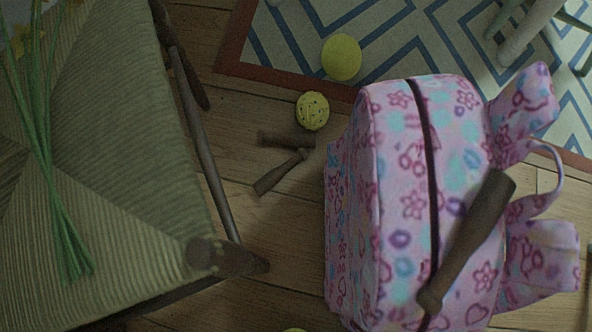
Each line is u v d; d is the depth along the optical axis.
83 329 0.475
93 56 0.333
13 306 0.258
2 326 0.253
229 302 0.693
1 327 0.252
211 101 0.808
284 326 0.683
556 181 0.775
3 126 0.311
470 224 0.291
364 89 0.412
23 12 0.520
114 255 0.279
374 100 0.376
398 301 0.325
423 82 0.391
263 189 0.728
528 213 0.275
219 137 0.785
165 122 0.314
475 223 0.288
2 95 0.322
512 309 0.360
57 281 0.269
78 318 0.266
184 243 0.285
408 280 0.320
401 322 0.337
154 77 0.327
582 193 0.768
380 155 0.343
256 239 0.728
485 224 0.285
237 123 0.795
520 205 0.286
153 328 0.671
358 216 0.386
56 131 0.312
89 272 0.260
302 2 0.882
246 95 0.813
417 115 0.355
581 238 0.737
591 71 0.867
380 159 0.342
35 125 0.274
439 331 0.338
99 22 0.344
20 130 0.313
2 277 0.265
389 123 0.354
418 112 0.359
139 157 0.303
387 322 0.339
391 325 0.343
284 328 0.682
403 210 0.324
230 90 0.818
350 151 0.453
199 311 0.685
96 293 0.270
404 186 0.330
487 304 0.316
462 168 0.327
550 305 0.694
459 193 0.322
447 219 0.319
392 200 0.328
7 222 0.282
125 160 0.301
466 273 0.311
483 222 0.285
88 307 0.267
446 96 0.364
